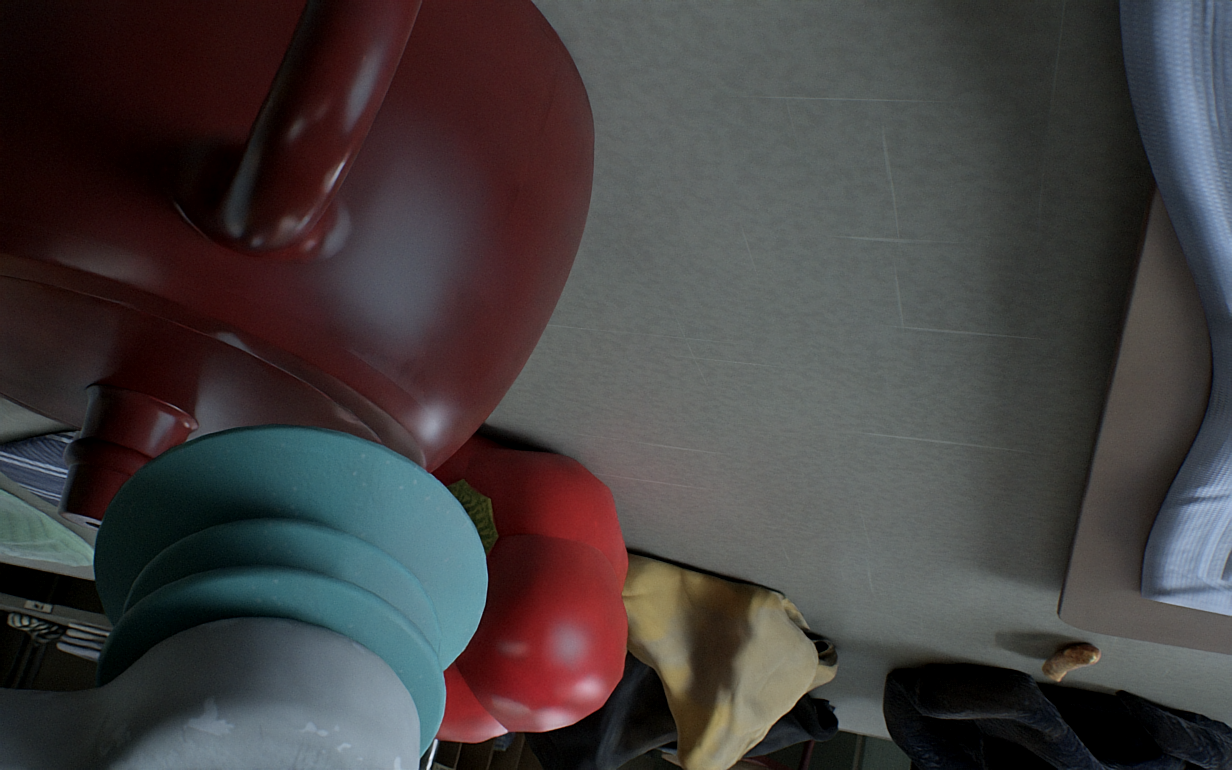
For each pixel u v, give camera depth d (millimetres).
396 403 146
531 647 268
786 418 259
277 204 104
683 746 407
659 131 173
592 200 195
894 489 283
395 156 135
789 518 322
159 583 95
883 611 386
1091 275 181
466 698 284
